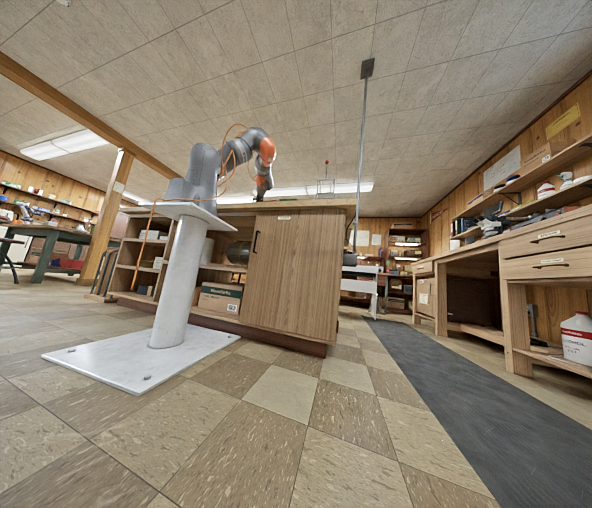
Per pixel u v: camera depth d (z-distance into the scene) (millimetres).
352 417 466
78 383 471
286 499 275
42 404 393
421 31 1055
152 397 453
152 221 1562
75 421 363
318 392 556
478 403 594
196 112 1780
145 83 1554
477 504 300
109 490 261
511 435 465
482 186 1989
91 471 281
